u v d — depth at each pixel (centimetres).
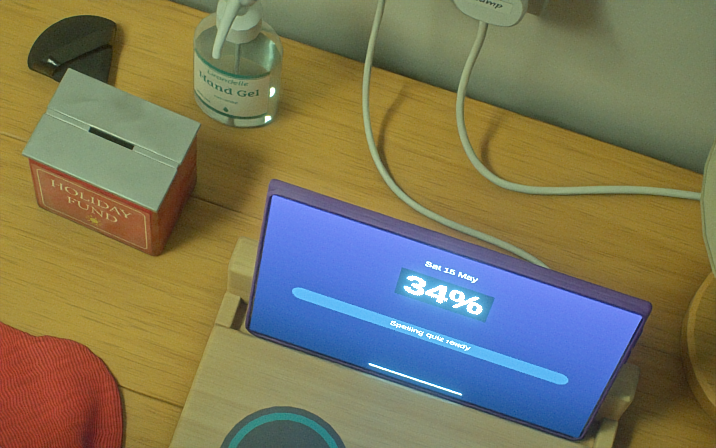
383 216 105.4
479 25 115.1
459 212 125.6
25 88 126.4
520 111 133.3
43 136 115.3
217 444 114.9
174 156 115.6
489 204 126.0
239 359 117.4
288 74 128.8
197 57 120.1
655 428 120.2
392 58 132.3
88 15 128.0
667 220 126.8
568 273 124.4
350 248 107.9
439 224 125.0
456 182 126.5
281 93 128.1
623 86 125.5
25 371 117.4
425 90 129.3
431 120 128.4
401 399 117.3
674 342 123.0
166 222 119.2
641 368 122.0
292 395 116.8
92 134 115.7
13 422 115.9
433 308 110.5
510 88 130.8
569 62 124.9
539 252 124.9
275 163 125.8
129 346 119.2
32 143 115.0
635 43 120.0
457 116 124.1
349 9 127.9
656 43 119.1
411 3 124.5
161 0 130.4
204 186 124.6
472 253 104.9
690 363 120.3
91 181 114.3
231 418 115.7
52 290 120.3
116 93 117.1
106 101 116.8
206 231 123.2
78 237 122.1
